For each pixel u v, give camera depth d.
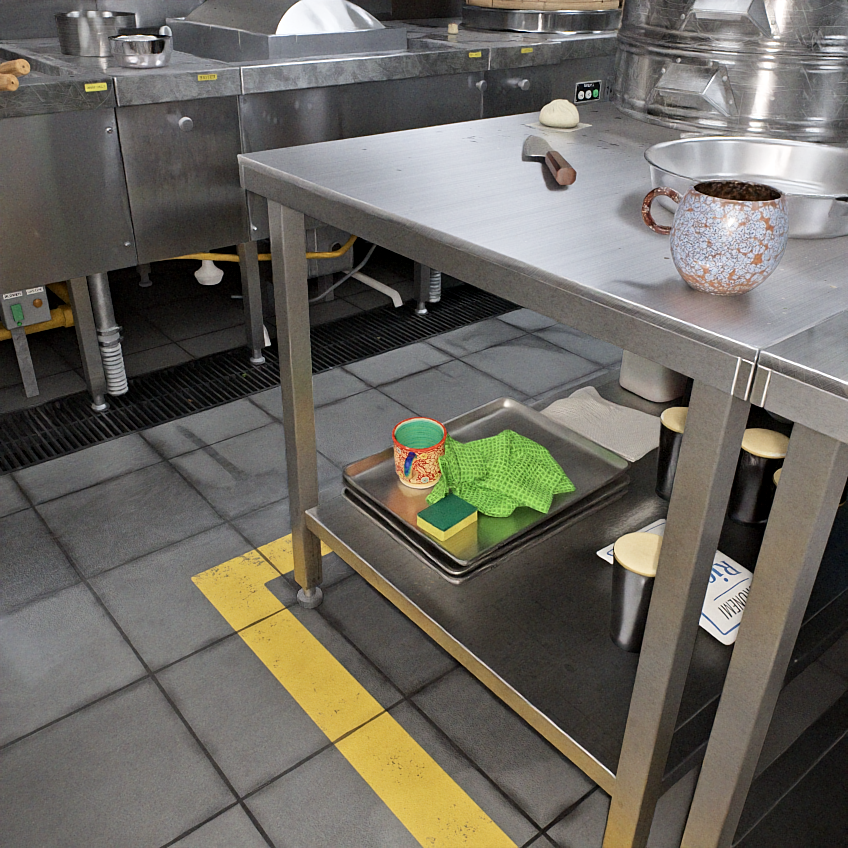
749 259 0.685
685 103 1.333
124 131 1.865
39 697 1.351
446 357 2.473
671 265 0.793
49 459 1.962
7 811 1.175
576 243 0.847
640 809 0.955
